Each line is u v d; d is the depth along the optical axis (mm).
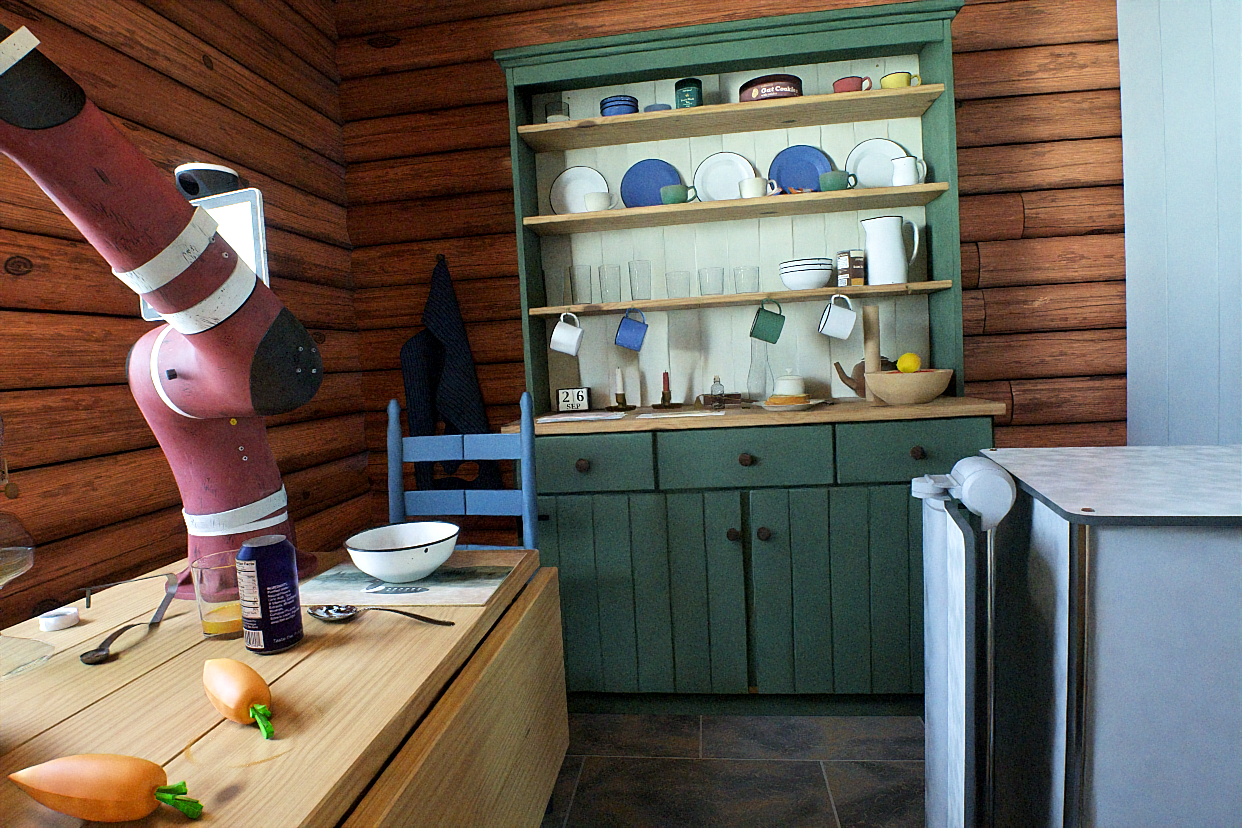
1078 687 636
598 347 2264
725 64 2072
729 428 1788
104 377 1395
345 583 924
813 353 2169
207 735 545
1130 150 1979
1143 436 1997
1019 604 854
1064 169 2053
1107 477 761
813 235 2140
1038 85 2048
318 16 2258
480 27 2267
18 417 1194
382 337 2416
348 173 2383
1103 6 1998
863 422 1742
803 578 1784
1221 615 595
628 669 1871
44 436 1242
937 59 1895
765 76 1933
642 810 1519
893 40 1854
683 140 2172
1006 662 926
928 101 1936
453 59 2309
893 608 1757
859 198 1941
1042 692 759
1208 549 594
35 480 1224
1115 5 1992
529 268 2104
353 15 2333
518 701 820
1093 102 2032
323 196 2283
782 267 2033
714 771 1649
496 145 2323
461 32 2276
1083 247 2063
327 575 965
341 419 2334
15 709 598
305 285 2145
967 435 1698
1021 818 850
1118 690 627
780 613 1800
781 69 2112
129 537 1428
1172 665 611
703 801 1537
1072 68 2020
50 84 556
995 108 2074
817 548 1773
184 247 663
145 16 1512
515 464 1871
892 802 1486
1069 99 2044
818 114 2008
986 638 800
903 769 1602
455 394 2229
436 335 2220
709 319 2206
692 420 1778
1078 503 653
